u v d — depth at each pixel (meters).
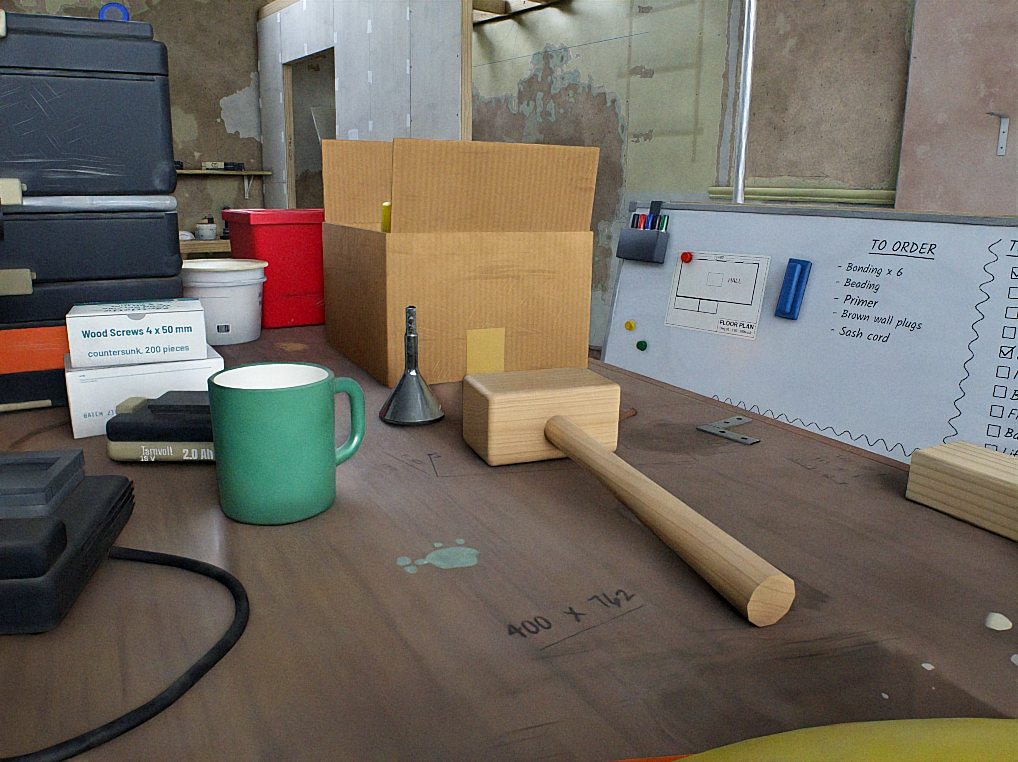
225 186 5.691
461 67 3.653
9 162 0.678
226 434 0.481
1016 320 1.463
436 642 0.370
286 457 0.483
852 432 1.714
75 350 0.653
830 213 1.783
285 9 5.138
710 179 4.179
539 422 0.607
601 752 0.297
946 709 0.321
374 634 0.376
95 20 0.693
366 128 4.445
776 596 0.384
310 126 5.996
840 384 1.743
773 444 0.678
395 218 0.805
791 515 0.526
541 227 0.885
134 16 5.073
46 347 0.726
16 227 0.692
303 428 0.485
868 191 3.461
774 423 0.740
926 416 1.588
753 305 1.935
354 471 0.595
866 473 0.608
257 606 0.398
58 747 0.280
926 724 0.114
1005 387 1.472
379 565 0.446
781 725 0.313
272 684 0.335
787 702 0.328
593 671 0.349
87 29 0.691
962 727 0.109
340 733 0.305
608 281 4.911
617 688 0.337
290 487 0.489
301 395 0.479
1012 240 1.475
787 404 1.846
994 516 0.494
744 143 2.200
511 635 0.378
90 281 0.738
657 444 0.673
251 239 1.157
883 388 1.664
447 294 0.852
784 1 3.674
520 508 0.532
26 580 0.352
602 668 0.352
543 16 5.050
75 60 0.686
